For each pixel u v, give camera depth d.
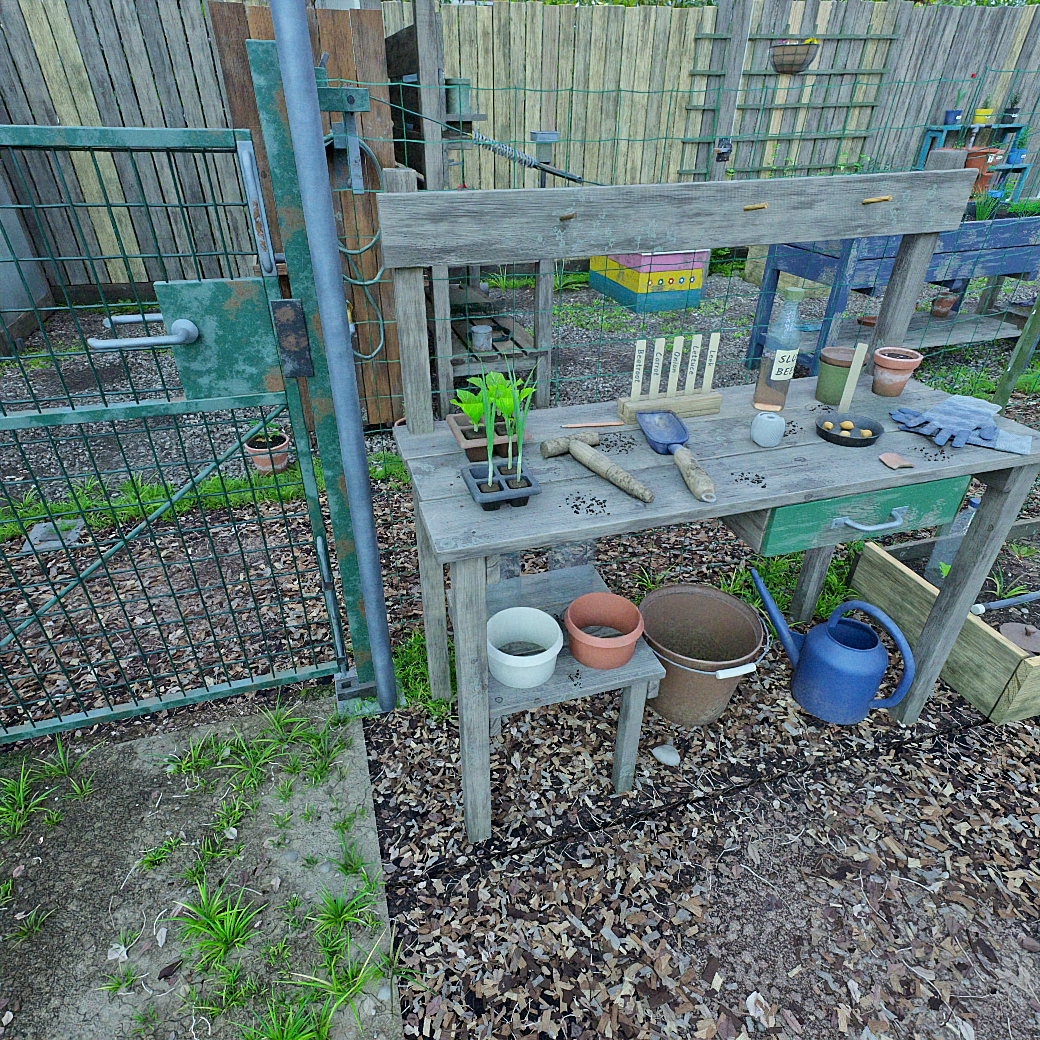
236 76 2.185
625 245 1.200
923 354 4.017
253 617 1.984
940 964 1.198
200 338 1.187
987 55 5.875
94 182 4.525
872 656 1.562
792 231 1.282
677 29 5.060
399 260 1.102
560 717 1.668
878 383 1.453
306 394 2.775
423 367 1.228
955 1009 1.145
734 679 1.536
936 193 1.331
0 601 2.054
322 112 2.298
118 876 1.328
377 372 2.814
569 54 4.933
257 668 1.799
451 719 1.627
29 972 1.191
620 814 1.444
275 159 1.062
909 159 6.157
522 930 1.235
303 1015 1.130
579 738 1.601
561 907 1.268
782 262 3.437
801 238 1.295
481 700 1.170
